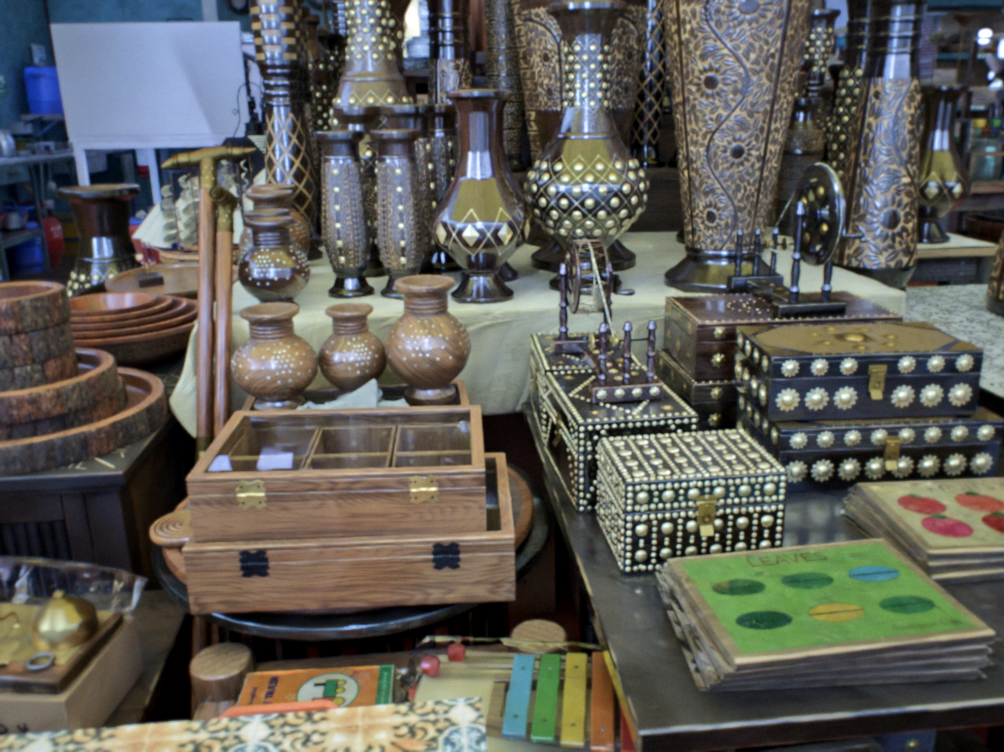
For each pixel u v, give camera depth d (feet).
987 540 2.863
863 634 2.314
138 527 4.005
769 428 3.534
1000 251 5.268
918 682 2.337
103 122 17.481
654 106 7.311
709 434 3.193
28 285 4.177
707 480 2.835
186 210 7.066
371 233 4.839
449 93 4.385
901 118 5.216
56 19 22.887
